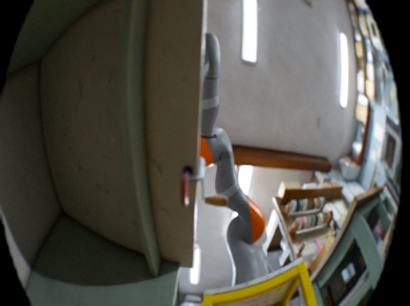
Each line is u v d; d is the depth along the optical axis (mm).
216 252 2696
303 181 2067
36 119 231
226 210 2310
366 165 1190
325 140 1785
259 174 2066
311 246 870
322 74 1442
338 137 1724
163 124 261
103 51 213
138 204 250
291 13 1227
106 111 256
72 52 204
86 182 327
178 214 327
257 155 1785
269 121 1802
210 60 540
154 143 274
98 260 324
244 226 697
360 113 1242
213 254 2723
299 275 303
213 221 2403
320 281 482
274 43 1446
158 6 188
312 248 850
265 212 2301
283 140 1869
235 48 1538
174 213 327
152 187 308
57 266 209
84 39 197
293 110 1711
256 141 1907
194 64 224
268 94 1687
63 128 275
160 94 243
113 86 239
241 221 718
